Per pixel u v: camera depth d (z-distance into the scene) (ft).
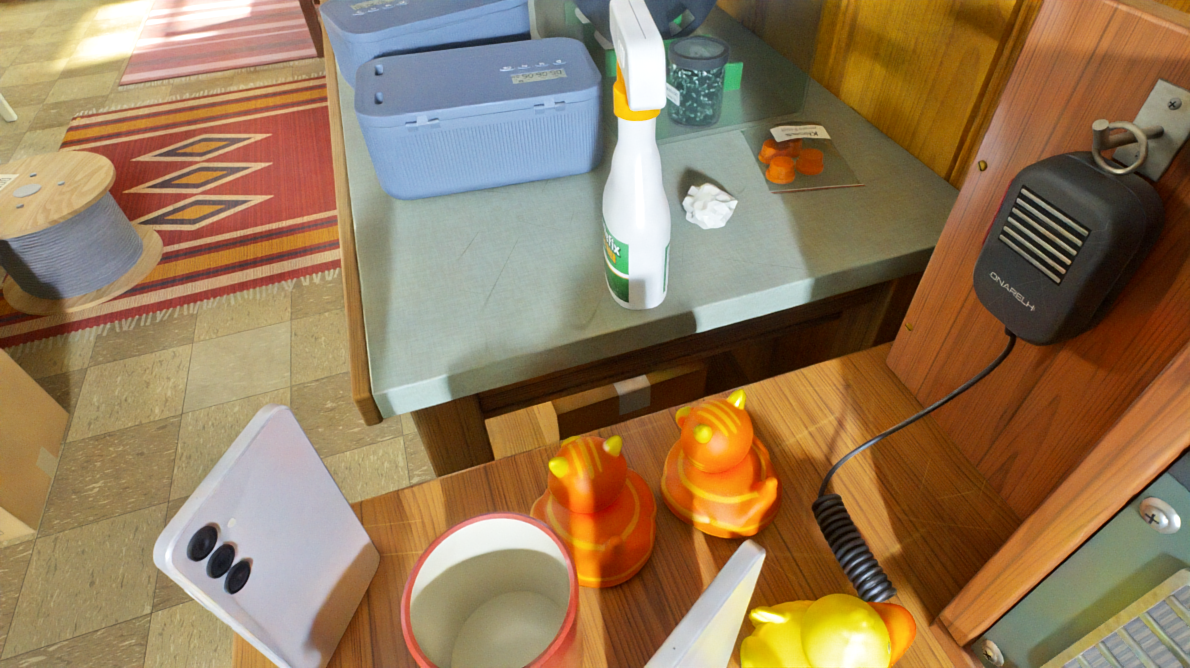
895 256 1.947
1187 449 0.703
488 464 1.487
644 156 1.532
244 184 6.753
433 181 2.104
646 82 1.329
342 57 2.569
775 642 1.100
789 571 1.300
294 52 9.125
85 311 5.415
